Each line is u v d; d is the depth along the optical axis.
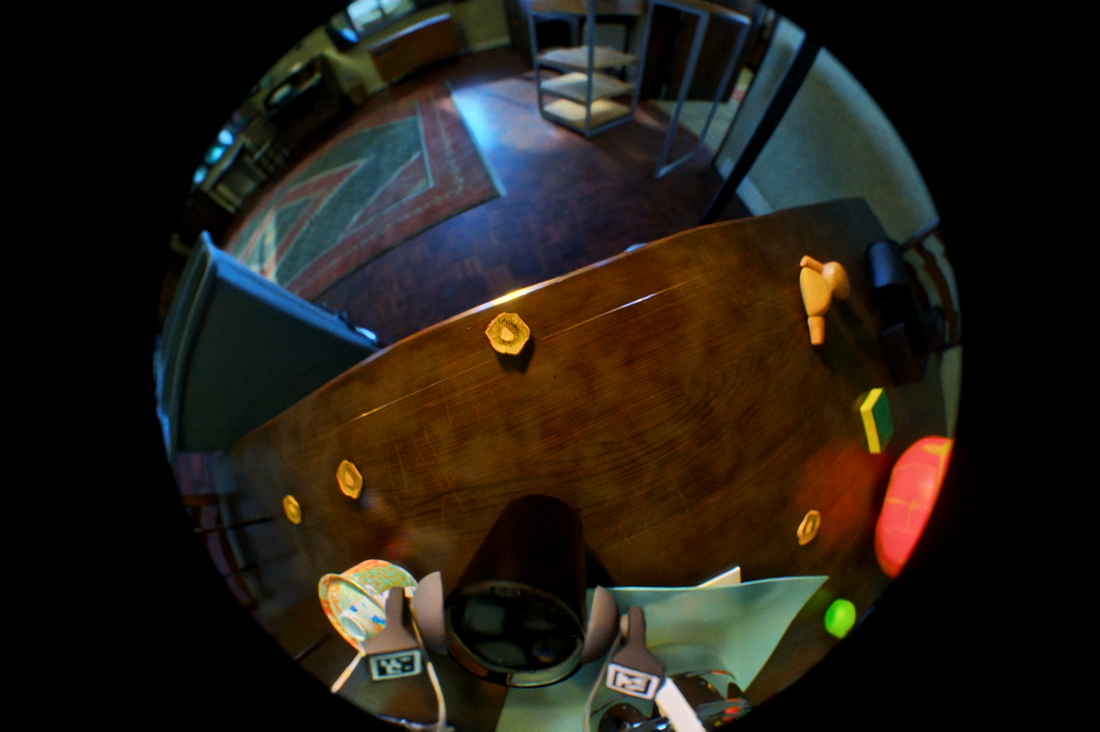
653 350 0.244
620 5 0.528
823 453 0.206
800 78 0.163
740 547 0.193
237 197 1.627
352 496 0.213
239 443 0.233
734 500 0.206
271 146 1.347
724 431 0.223
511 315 0.252
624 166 1.251
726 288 0.256
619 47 1.180
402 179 1.318
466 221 1.195
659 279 0.260
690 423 0.227
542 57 0.939
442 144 1.381
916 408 0.194
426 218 1.213
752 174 1.027
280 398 0.480
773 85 0.551
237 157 1.076
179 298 0.242
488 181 1.250
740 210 1.172
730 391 0.231
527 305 0.259
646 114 1.402
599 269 0.265
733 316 0.248
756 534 0.194
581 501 0.216
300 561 0.192
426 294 1.111
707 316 0.249
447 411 0.238
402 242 1.190
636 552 0.201
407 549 0.206
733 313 0.249
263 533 0.197
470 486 0.222
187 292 0.210
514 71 1.687
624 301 0.256
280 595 0.167
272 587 0.169
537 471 0.224
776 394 0.227
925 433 0.177
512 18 1.403
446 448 0.230
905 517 0.098
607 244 1.128
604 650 0.062
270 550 0.190
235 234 1.552
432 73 1.883
